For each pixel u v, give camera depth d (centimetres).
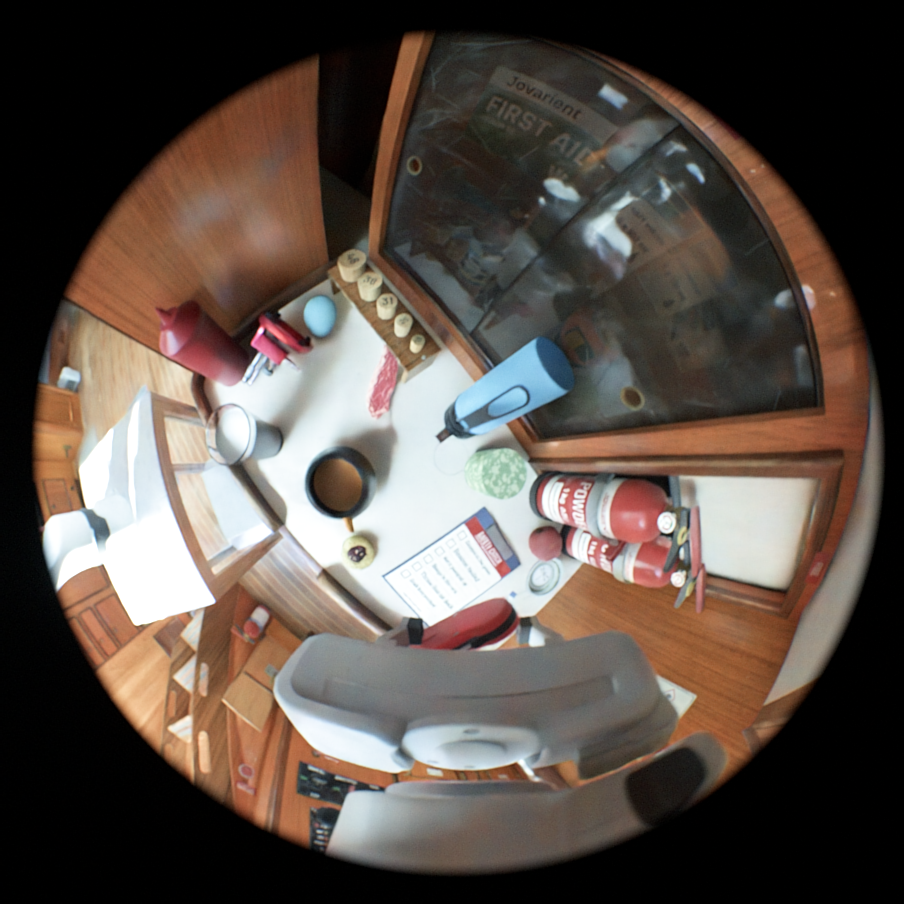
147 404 24.2
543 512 43.6
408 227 36.5
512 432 48.1
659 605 30.2
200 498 93.0
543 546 43.0
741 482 15.6
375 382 40.3
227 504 80.8
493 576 46.2
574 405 49.1
